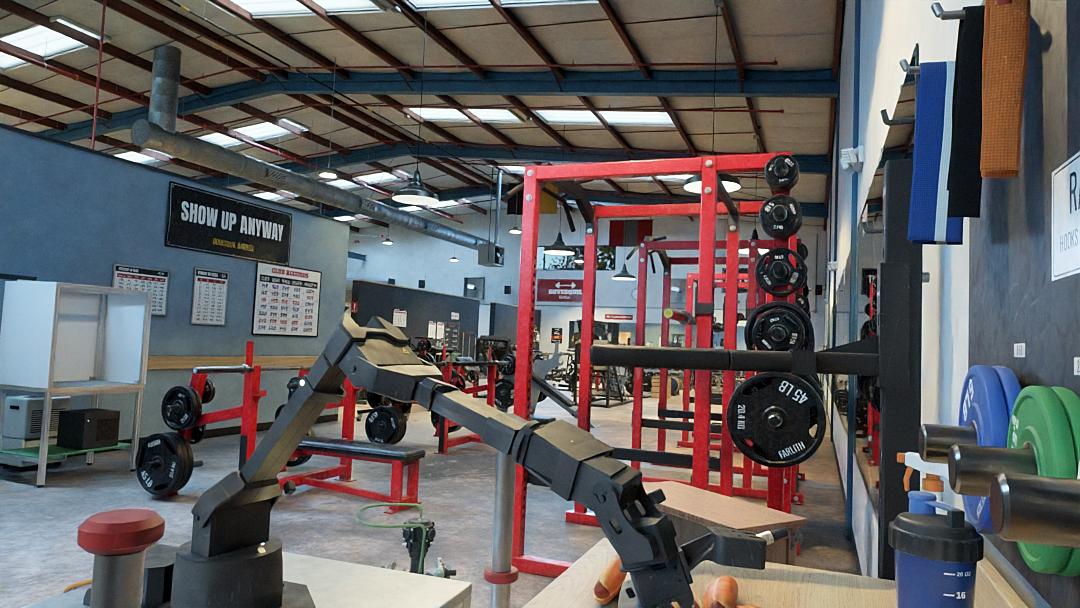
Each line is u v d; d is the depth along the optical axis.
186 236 7.826
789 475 4.493
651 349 1.489
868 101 4.045
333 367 0.804
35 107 16.173
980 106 0.904
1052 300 0.759
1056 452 0.603
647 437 9.988
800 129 13.960
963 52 0.920
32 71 14.364
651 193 22.447
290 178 16.611
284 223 9.259
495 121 16.399
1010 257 0.928
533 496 5.813
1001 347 0.964
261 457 0.839
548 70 12.647
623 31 10.534
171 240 7.647
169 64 13.523
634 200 22.635
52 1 11.735
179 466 5.062
